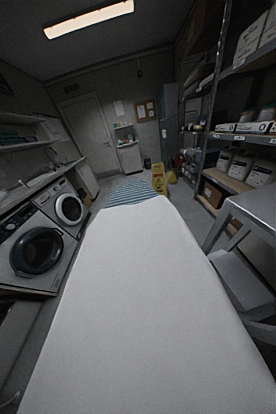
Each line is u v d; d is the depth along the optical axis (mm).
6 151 1063
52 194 1097
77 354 131
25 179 1288
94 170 3199
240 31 768
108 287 195
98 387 108
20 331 665
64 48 1311
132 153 2581
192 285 172
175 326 137
